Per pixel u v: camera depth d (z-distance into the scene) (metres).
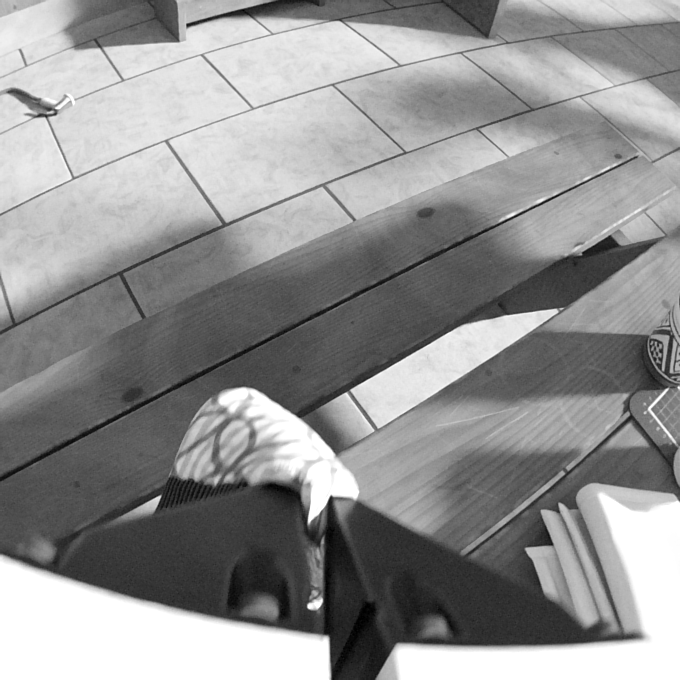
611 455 0.453
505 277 0.939
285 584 0.071
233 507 0.096
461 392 0.470
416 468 0.432
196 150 1.631
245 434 0.138
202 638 0.051
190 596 0.060
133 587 0.058
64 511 0.662
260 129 1.705
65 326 1.284
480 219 1.002
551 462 0.445
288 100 1.797
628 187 1.116
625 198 1.094
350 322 0.860
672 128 2.071
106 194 1.510
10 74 1.803
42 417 0.724
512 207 1.029
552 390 0.480
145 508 1.094
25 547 0.058
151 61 1.867
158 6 1.962
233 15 2.085
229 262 1.431
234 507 0.096
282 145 1.676
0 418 0.712
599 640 0.063
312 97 1.817
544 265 0.964
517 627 0.067
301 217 1.533
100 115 1.687
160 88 1.781
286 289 0.878
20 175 1.523
